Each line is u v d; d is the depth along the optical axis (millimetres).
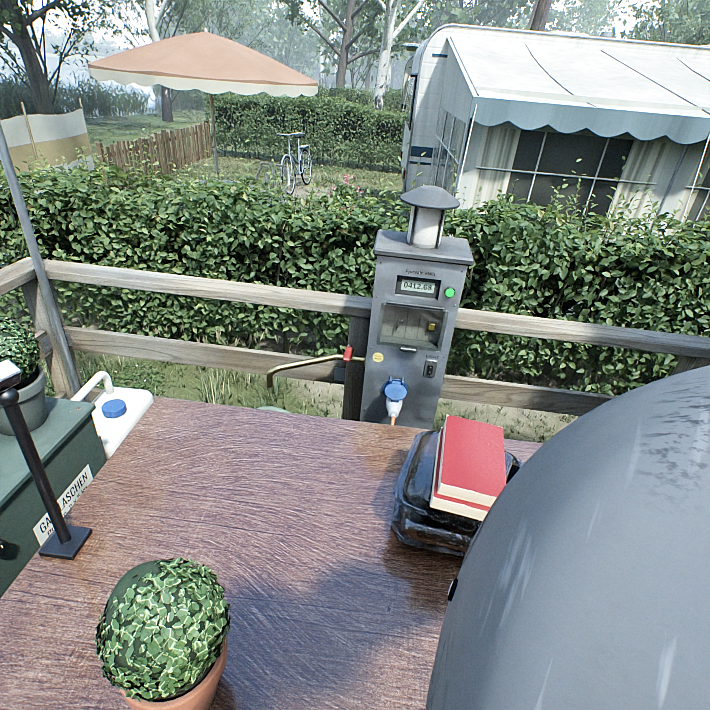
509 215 2890
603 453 76
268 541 852
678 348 1402
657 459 67
